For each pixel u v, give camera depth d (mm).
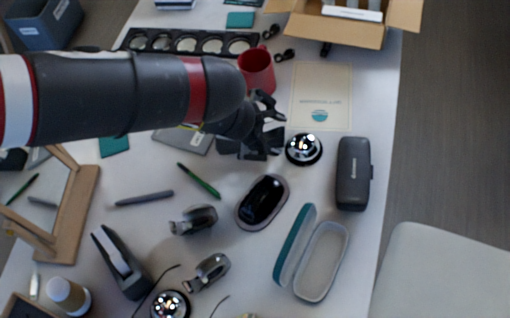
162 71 477
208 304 845
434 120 1850
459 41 2055
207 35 1186
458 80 1938
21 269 933
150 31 1229
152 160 1030
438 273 1098
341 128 1003
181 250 909
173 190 982
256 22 1214
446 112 1862
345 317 797
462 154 1751
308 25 1063
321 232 884
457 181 1696
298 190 941
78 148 1080
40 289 903
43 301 888
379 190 915
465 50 2022
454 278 1085
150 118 476
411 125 1853
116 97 430
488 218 1600
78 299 823
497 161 1712
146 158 1035
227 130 770
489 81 1914
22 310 874
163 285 876
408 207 1674
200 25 1239
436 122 1844
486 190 1658
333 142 988
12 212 785
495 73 1932
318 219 903
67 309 817
